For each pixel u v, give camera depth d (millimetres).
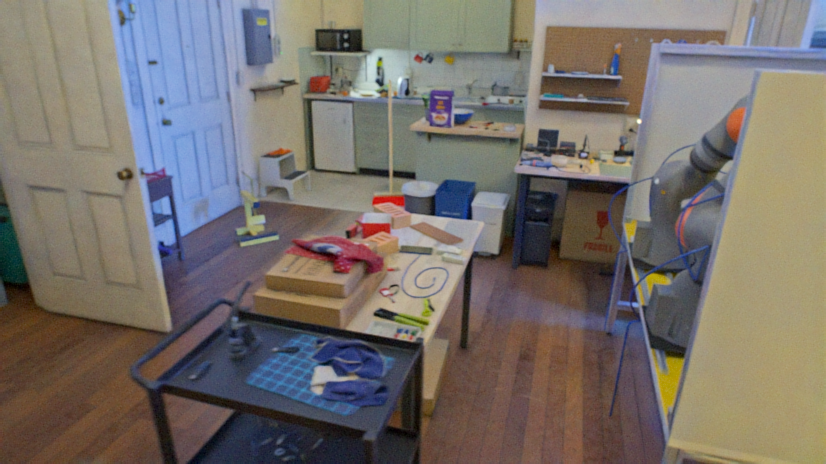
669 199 2164
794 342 1173
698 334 1230
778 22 3106
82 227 2911
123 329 3075
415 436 1687
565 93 4021
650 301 1805
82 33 2481
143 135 3848
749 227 1116
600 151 3993
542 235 3870
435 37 5705
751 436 1282
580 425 2403
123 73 2515
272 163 5245
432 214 4280
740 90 2517
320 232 4539
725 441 1307
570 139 4152
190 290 3533
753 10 3516
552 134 4000
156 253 2875
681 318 1694
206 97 4489
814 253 1097
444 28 5645
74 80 2587
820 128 1016
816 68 2398
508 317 3281
